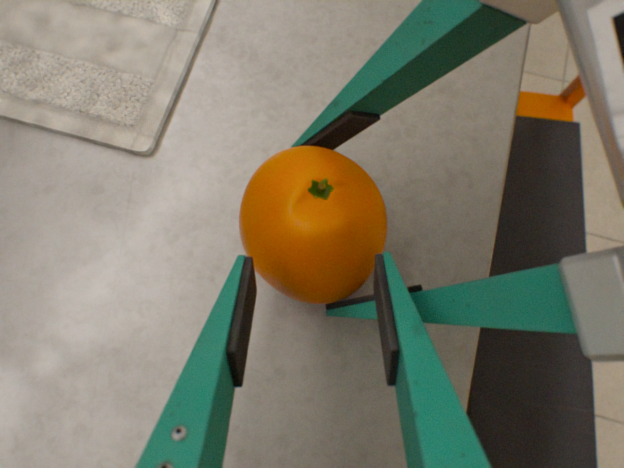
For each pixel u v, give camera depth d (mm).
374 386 161
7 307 167
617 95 70
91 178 182
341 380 162
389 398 160
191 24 198
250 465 154
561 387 736
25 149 185
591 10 72
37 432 155
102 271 171
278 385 161
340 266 129
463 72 198
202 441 78
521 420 721
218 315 103
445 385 85
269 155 185
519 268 790
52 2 200
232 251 174
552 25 1236
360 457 155
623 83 69
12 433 155
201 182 182
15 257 172
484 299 103
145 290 169
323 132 148
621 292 78
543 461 705
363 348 165
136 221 177
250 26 203
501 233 807
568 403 729
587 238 1069
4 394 159
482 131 190
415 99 194
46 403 158
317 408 159
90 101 187
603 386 977
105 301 168
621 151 70
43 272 171
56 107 186
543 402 729
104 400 159
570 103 997
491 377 739
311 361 163
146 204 179
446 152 187
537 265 792
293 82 195
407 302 104
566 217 817
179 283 170
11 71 190
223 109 191
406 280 172
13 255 172
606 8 70
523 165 844
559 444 712
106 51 193
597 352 82
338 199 129
